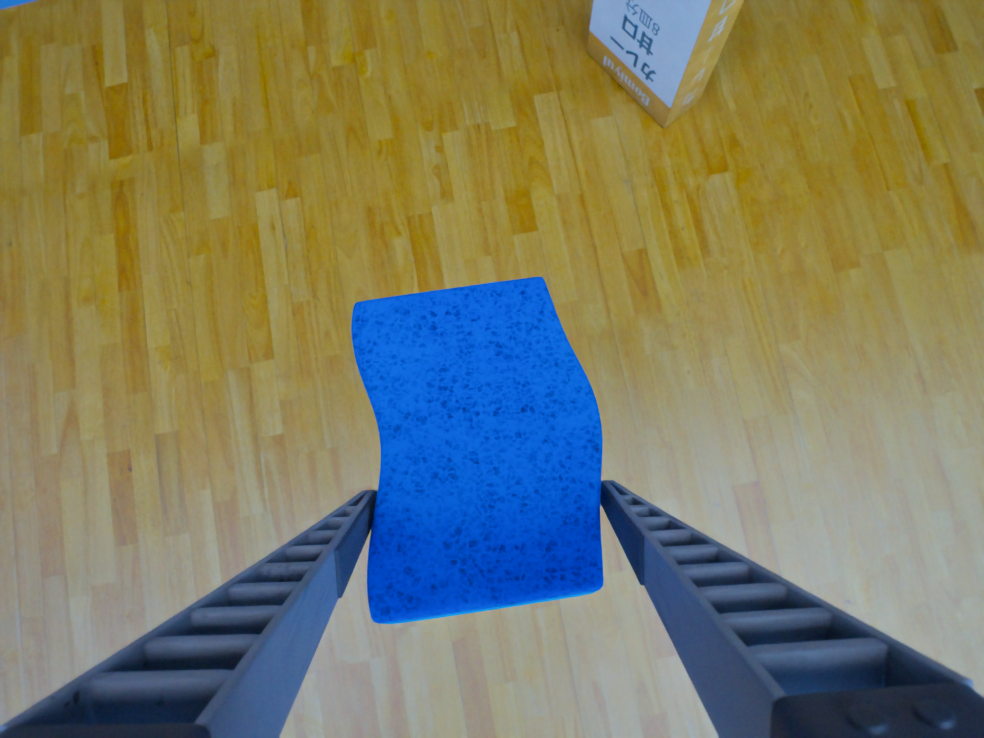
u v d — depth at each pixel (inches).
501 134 16.78
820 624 4.00
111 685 3.46
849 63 16.79
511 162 16.63
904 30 16.91
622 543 6.47
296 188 16.74
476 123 16.87
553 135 16.72
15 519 15.49
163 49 17.66
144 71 17.55
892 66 16.73
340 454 15.47
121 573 15.17
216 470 15.52
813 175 16.27
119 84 17.52
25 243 16.78
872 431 15.09
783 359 15.47
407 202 16.55
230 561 15.13
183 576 15.10
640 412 15.38
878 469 14.93
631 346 15.67
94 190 16.97
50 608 15.08
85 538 15.35
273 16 17.70
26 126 17.41
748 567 4.85
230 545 15.19
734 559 5.06
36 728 2.99
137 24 17.84
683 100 15.77
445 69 17.19
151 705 3.48
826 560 14.62
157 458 15.63
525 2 17.46
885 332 15.49
